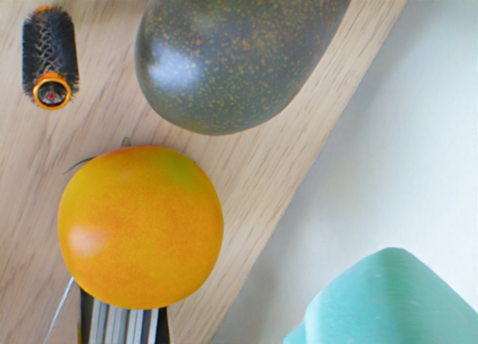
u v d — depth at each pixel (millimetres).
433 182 397
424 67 422
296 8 335
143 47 338
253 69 336
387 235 418
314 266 467
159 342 460
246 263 475
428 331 61
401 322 61
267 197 453
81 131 402
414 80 427
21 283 442
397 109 434
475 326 70
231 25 328
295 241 489
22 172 406
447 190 388
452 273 373
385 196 426
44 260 438
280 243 503
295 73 348
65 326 439
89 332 433
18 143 396
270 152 437
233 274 477
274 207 458
